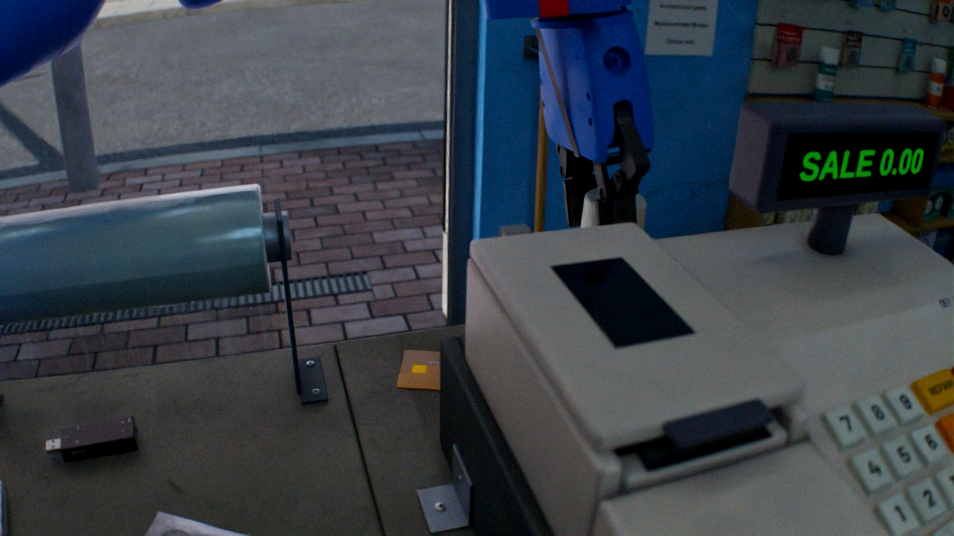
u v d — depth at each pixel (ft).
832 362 1.136
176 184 11.049
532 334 1.108
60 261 1.465
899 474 0.954
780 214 6.648
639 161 1.581
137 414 1.778
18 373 6.556
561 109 1.720
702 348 1.074
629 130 1.601
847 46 6.180
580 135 1.688
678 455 0.956
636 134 1.601
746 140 1.305
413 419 1.827
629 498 0.914
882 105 1.388
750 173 1.308
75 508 1.460
